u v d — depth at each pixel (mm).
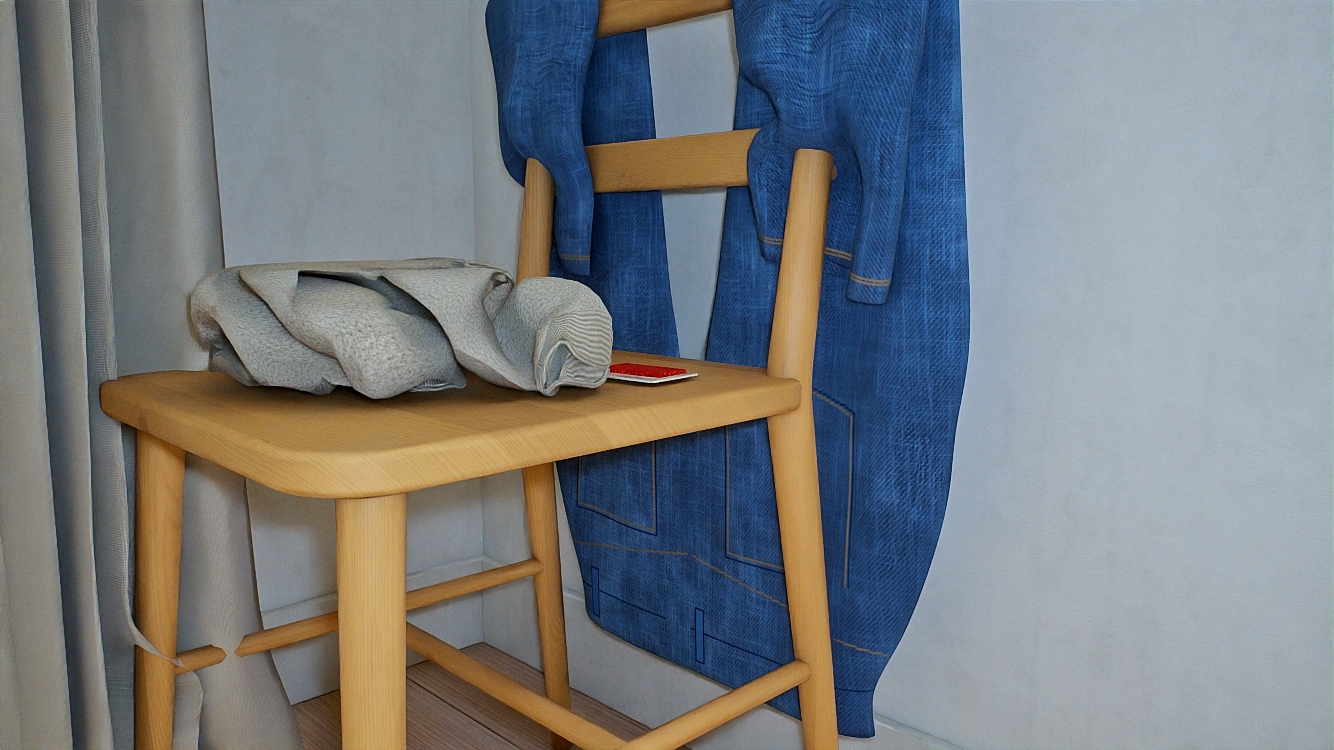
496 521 1336
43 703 730
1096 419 736
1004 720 815
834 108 693
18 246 685
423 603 924
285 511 1163
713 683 1041
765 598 866
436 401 621
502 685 732
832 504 804
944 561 842
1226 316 666
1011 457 789
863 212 704
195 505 784
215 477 779
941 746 848
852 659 800
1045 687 786
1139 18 687
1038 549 779
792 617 769
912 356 725
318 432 522
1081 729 768
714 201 993
